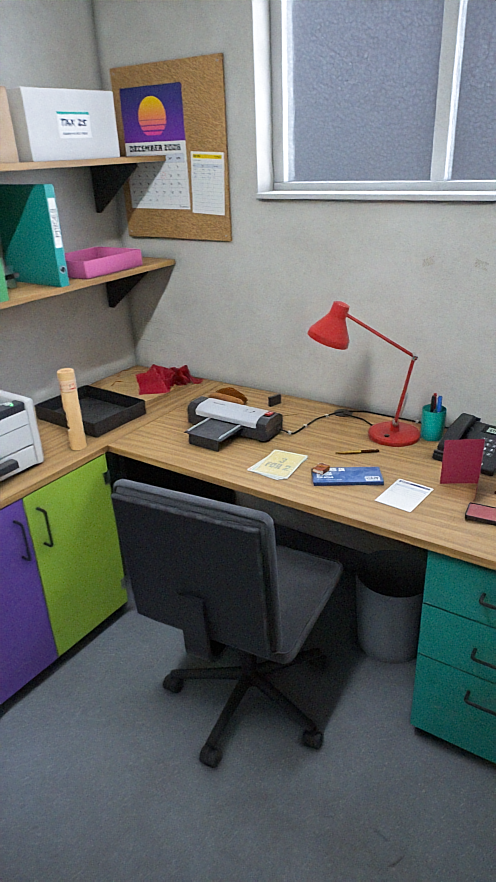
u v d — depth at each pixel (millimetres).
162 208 2410
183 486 2440
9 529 1814
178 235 2417
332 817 1638
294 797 1692
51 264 2026
